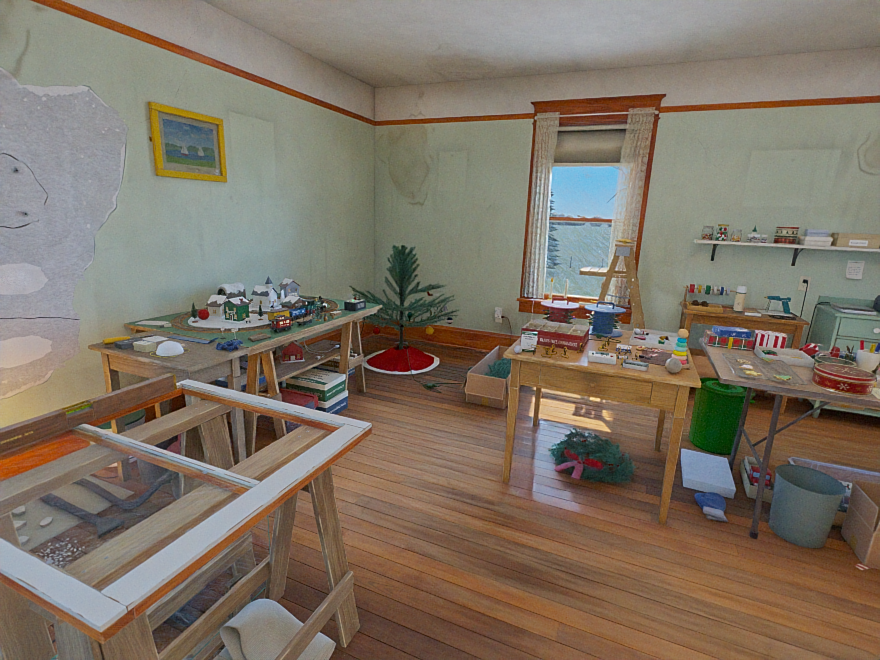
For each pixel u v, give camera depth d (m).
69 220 2.331
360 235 4.790
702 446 2.839
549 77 4.023
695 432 2.879
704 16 2.810
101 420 1.417
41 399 2.319
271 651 1.421
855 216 3.396
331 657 1.437
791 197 3.523
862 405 1.837
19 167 2.116
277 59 3.458
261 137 3.411
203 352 2.083
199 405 1.580
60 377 2.385
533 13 2.855
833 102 3.307
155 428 1.406
